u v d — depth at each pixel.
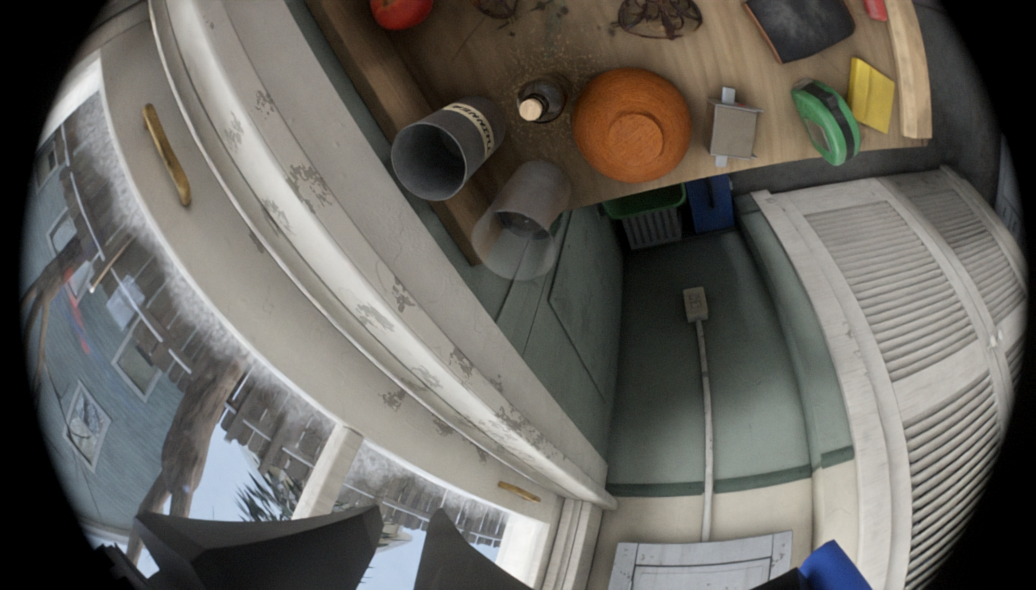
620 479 0.652
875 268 0.544
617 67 0.239
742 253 0.974
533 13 0.219
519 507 0.415
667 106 0.220
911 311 0.388
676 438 0.662
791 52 0.150
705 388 0.701
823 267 0.670
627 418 0.771
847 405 0.393
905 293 0.425
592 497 0.493
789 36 0.139
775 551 0.290
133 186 0.085
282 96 0.159
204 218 0.143
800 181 0.927
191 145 0.126
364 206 0.227
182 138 0.117
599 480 0.593
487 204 0.386
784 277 0.736
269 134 0.128
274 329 0.189
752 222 0.960
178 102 0.112
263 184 0.147
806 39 0.128
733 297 0.871
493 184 0.364
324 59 0.205
